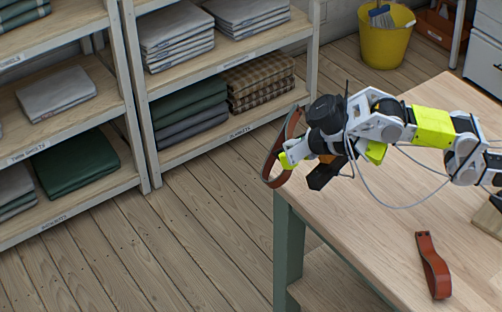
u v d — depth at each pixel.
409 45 3.371
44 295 2.147
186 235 2.365
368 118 0.963
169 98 2.463
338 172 1.090
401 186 1.281
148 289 2.172
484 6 2.770
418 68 3.196
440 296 1.032
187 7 2.408
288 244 1.453
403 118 0.990
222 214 2.445
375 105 1.013
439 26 3.450
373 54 3.124
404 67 3.201
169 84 2.280
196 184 2.576
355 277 1.587
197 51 2.378
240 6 2.504
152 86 2.248
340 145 1.031
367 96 1.022
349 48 3.348
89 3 1.990
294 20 2.590
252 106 2.723
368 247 1.160
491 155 1.089
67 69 2.302
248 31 2.470
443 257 1.131
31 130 2.080
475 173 1.043
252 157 2.692
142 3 1.994
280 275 1.569
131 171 2.457
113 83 2.274
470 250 1.140
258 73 2.669
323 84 3.092
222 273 2.223
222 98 2.576
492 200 1.208
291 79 2.786
